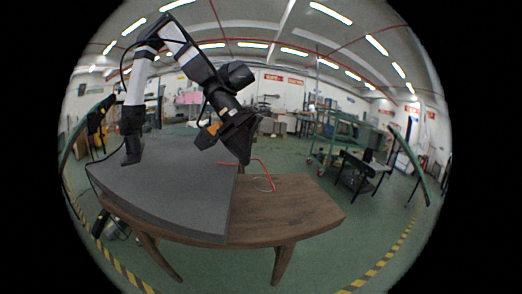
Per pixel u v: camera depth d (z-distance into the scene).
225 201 0.173
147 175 0.186
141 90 0.208
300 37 2.363
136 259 0.200
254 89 5.744
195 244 0.134
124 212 0.108
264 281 0.331
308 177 0.340
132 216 0.112
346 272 0.262
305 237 0.166
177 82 5.283
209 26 2.052
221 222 0.133
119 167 0.171
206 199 0.170
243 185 0.286
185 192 0.174
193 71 0.199
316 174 1.501
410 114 2.286
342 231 0.597
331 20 1.280
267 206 0.223
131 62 2.234
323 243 0.540
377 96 4.171
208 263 0.400
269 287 0.292
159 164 0.239
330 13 1.011
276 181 0.314
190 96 5.309
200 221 0.127
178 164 0.257
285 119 3.830
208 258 0.433
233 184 0.231
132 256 0.198
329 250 0.471
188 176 0.220
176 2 0.703
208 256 0.446
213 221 0.132
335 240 0.537
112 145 1.487
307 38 2.309
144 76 0.195
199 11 1.369
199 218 0.131
